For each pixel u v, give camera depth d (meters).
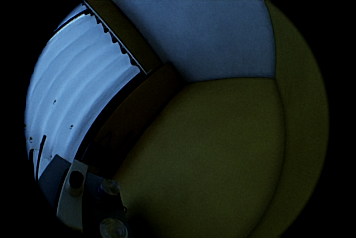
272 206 0.064
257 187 0.140
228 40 0.321
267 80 0.316
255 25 0.141
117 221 0.104
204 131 0.387
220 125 0.356
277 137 0.174
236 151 0.251
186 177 0.291
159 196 0.284
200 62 0.589
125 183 0.434
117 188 0.233
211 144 0.326
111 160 0.550
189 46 0.509
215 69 0.564
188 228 0.151
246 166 0.201
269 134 0.201
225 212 0.145
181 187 0.273
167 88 0.820
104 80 0.442
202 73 0.674
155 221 0.204
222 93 0.482
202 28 0.336
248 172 0.185
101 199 0.142
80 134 0.367
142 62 0.685
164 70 0.743
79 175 0.099
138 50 0.615
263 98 0.287
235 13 0.149
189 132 0.435
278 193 0.074
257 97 0.313
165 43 0.577
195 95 0.644
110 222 0.086
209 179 0.244
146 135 0.669
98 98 0.456
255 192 0.135
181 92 0.836
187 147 0.382
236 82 0.469
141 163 0.482
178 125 0.522
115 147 0.585
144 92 0.670
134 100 0.628
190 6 0.217
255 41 0.219
